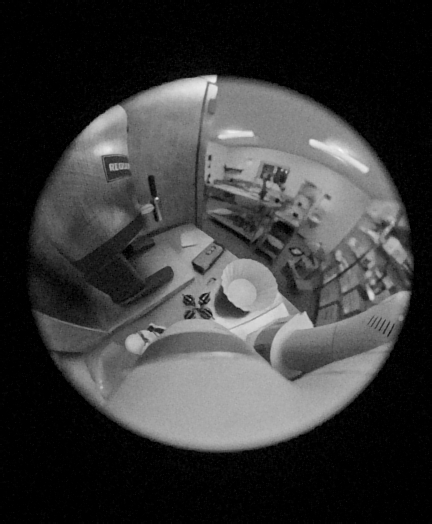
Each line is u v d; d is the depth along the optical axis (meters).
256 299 0.263
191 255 0.345
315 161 1.003
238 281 0.301
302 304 1.189
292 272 1.274
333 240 1.862
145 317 0.190
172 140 0.158
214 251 0.327
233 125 0.784
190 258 0.336
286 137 0.699
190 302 0.223
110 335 0.119
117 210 0.083
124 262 0.126
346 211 1.148
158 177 0.252
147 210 0.164
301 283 1.157
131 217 0.116
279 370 0.087
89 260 0.069
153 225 0.390
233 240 1.934
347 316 0.449
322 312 0.850
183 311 0.223
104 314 0.135
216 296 0.262
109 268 0.104
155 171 0.225
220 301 0.255
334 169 0.735
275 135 0.785
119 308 0.162
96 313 0.108
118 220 0.091
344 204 1.104
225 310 0.240
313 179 1.428
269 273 0.256
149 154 0.158
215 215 2.132
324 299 0.969
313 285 1.465
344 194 0.957
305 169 1.399
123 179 0.070
